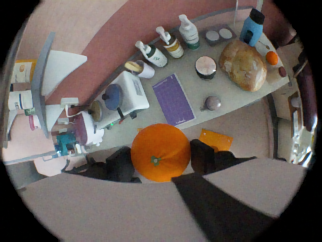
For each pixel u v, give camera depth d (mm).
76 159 2658
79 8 83
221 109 324
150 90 459
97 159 2595
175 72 395
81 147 999
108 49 287
